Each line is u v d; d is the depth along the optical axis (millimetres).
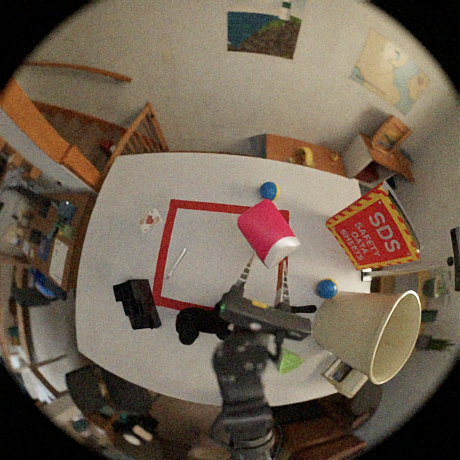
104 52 396
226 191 600
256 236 323
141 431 434
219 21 367
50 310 1046
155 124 1205
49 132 310
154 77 758
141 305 405
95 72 497
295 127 1154
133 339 418
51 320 996
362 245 423
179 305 472
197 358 411
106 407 552
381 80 406
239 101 1002
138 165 647
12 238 503
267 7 239
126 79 664
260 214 326
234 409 90
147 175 627
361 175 1100
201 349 424
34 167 405
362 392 661
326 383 349
